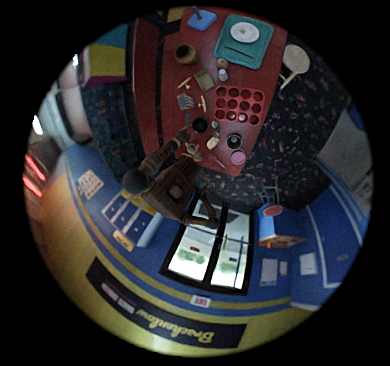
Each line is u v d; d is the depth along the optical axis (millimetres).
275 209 1057
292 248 1239
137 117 610
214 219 541
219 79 359
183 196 693
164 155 364
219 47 181
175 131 744
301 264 702
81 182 1847
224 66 259
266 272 1004
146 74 399
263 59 160
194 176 905
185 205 695
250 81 304
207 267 1205
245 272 1103
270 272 983
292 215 1479
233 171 832
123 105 1181
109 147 1561
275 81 232
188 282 974
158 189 533
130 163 2163
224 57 227
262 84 286
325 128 406
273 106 699
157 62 604
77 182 1781
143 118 677
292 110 594
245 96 386
